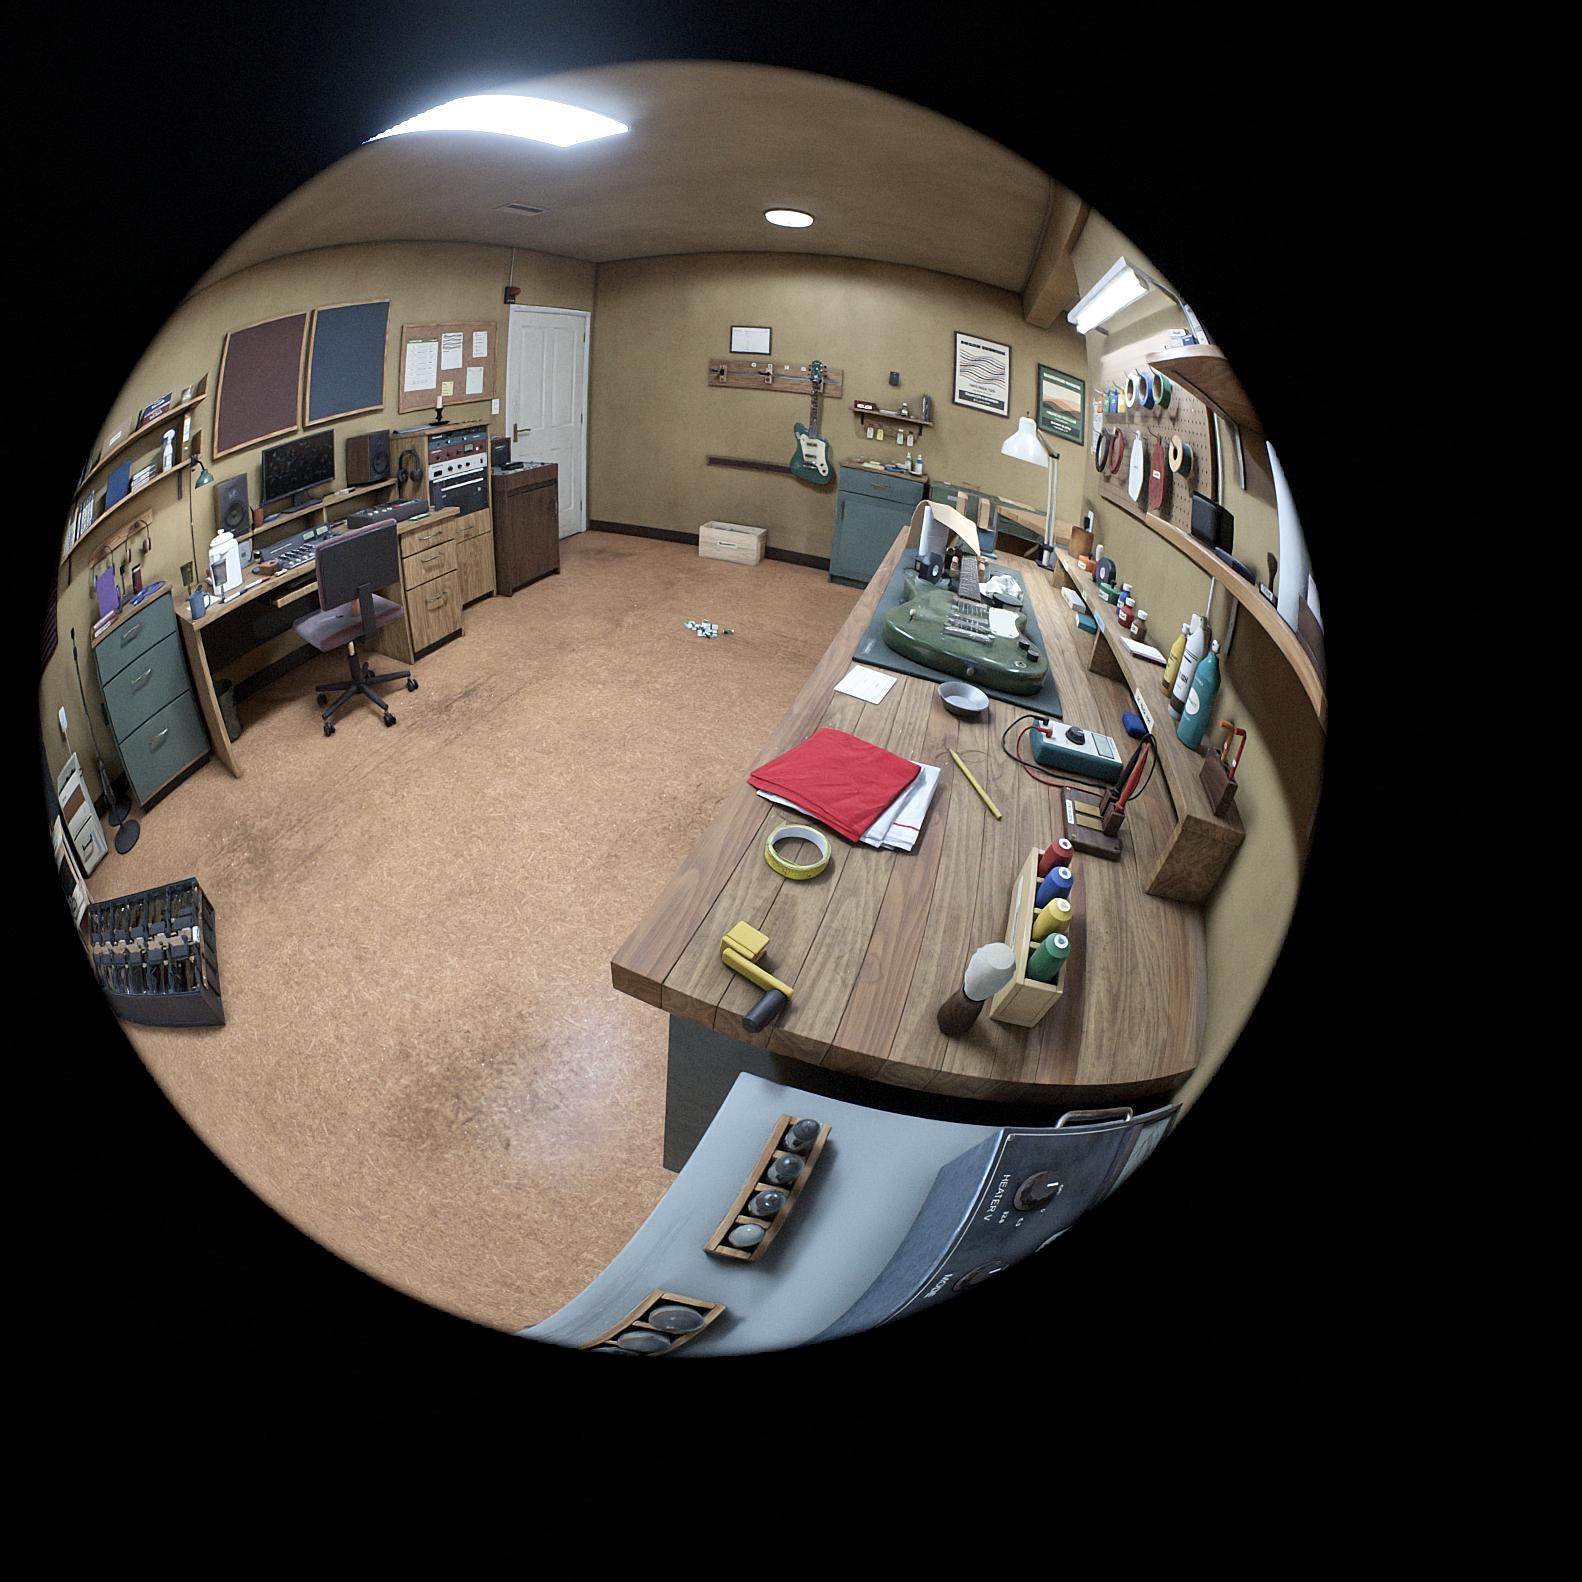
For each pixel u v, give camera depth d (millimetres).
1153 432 785
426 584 2793
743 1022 412
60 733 1026
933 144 813
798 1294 202
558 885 1702
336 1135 830
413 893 1606
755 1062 511
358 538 1962
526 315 3558
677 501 4750
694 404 4280
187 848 1530
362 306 2226
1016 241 1608
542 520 3774
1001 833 618
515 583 3718
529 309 3537
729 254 3484
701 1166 336
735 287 3630
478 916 1566
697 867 578
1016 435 1297
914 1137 342
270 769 2035
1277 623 204
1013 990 378
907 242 2398
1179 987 355
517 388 3824
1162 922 450
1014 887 532
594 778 2160
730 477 4454
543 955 1472
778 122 1016
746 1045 500
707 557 4560
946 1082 370
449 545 2860
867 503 3785
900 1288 143
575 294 3892
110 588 1301
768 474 4308
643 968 470
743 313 3727
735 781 2178
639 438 4621
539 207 2189
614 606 3605
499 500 3406
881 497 3718
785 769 706
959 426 3462
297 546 2312
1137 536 1030
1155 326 556
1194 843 438
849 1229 266
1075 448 3067
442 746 2278
